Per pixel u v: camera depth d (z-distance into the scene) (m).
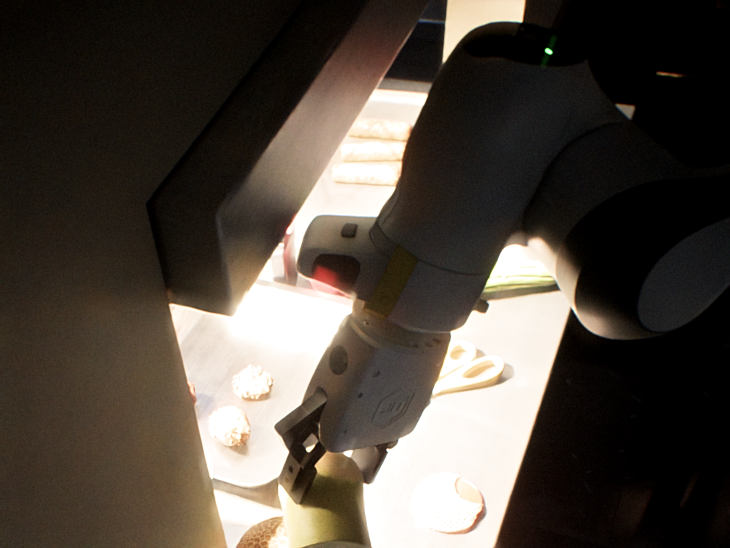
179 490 0.591
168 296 0.505
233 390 1.076
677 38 1.686
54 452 0.432
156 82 0.427
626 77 1.780
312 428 0.664
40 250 0.378
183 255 0.473
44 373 0.406
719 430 2.172
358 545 0.691
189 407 0.570
